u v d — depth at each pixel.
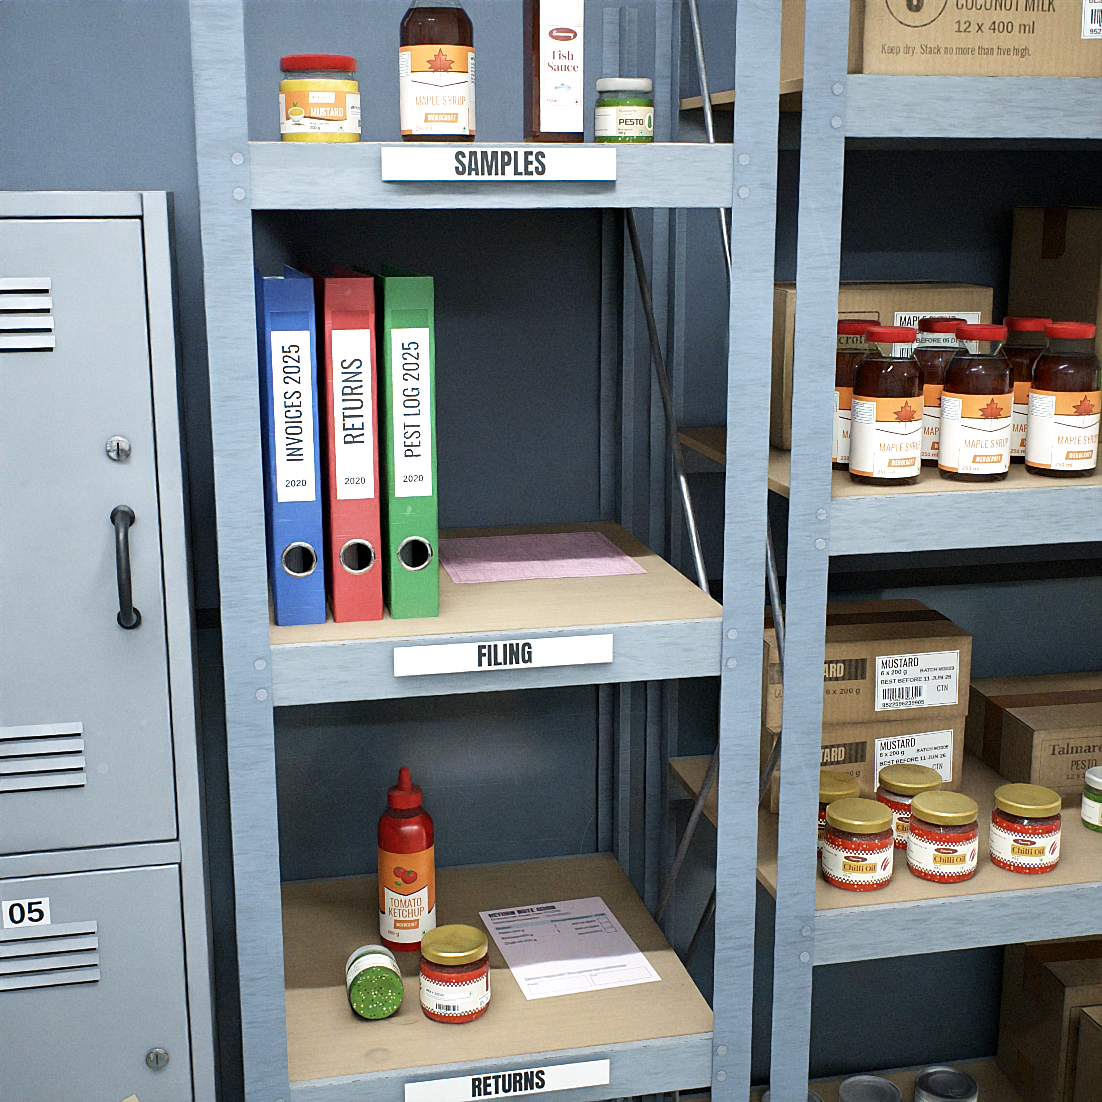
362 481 1.435
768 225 1.393
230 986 1.949
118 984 1.451
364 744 1.917
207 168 1.282
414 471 1.444
